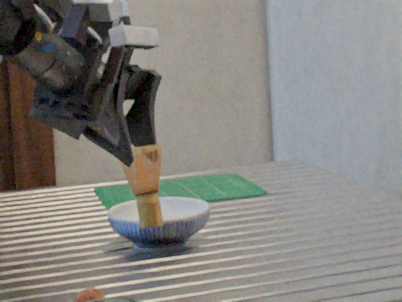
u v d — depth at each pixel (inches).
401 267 47.52
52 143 102.46
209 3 107.57
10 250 55.25
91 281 48.16
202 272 48.76
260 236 55.18
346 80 89.32
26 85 101.58
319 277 47.04
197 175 75.25
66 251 54.31
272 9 107.34
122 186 72.01
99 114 41.72
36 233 59.40
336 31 90.80
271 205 63.09
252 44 109.05
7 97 103.53
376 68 83.11
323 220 58.16
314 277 46.96
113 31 48.00
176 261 50.93
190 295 45.12
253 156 109.37
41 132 102.12
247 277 47.70
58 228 60.03
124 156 47.69
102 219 61.83
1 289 47.67
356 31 86.53
